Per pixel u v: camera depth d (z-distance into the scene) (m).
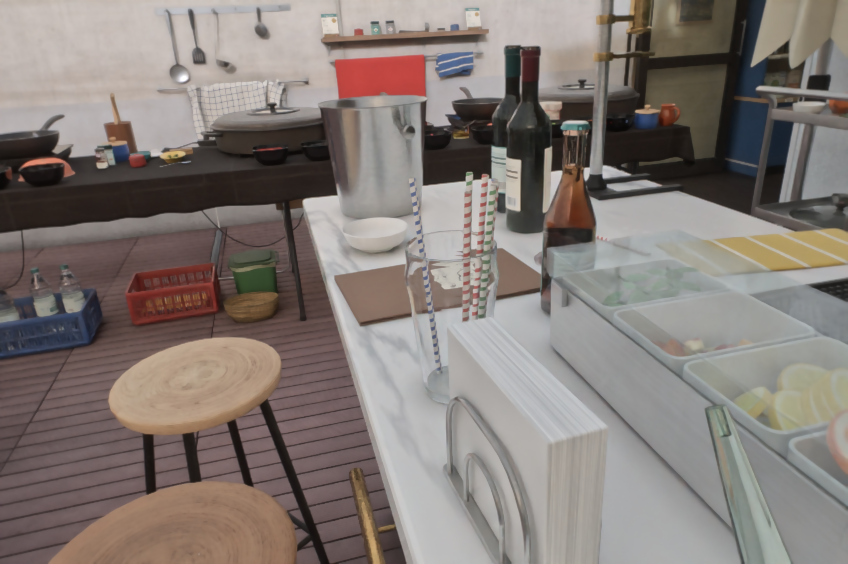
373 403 0.574
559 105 2.968
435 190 1.337
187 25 3.891
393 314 0.737
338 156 1.117
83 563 0.757
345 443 1.990
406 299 0.777
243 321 2.876
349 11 4.109
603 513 0.432
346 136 1.083
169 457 1.968
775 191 4.572
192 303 2.940
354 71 4.180
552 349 0.653
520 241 0.989
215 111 4.035
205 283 2.922
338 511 1.706
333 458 1.922
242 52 4.029
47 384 2.438
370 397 0.583
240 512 0.824
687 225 1.025
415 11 4.220
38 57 3.748
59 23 3.713
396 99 1.230
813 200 2.410
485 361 0.386
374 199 1.128
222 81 4.060
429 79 4.413
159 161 2.787
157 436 2.076
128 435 2.090
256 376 1.154
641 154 2.992
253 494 0.854
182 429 1.037
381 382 0.607
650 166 4.983
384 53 4.266
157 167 2.652
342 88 4.199
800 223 2.143
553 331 0.638
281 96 4.142
